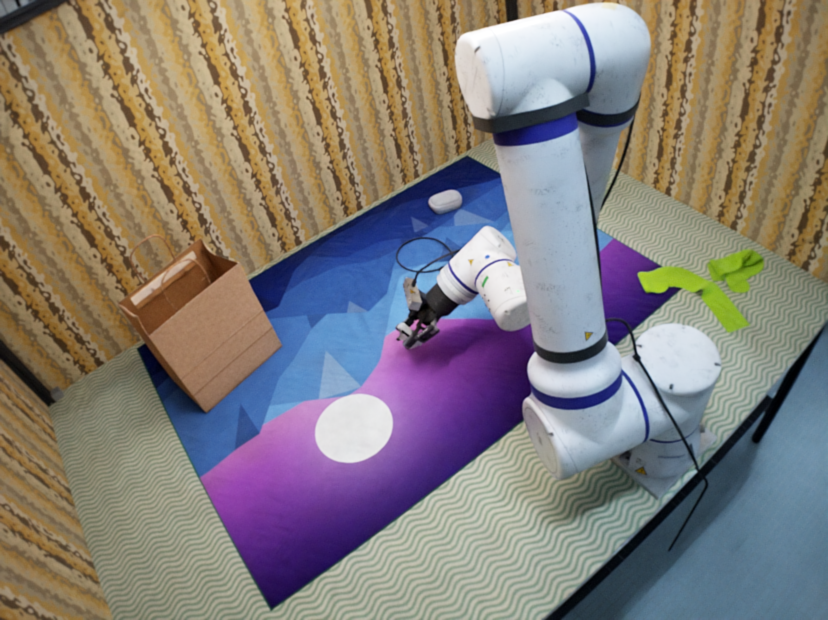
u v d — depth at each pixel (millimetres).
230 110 1438
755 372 1249
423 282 1619
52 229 1302
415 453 1256
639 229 1636
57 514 1148
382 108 1730
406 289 1316
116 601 1099
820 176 1247
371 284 1646
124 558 1169
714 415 1196
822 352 2101
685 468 1104
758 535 1685
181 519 1222
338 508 1192
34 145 1170
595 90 723
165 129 1357
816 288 1382
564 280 804
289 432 1343
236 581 1108
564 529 1088
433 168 1999
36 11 996
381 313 1562
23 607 782
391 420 1325
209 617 1060
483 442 1249
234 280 1325
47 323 1419
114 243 1432
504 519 1123
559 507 1121
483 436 1259
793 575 1571
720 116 1404
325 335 1539
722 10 1219
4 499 950
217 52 1329
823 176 1239
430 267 1657
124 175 1353
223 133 1462
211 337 1340
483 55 650
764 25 1153
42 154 1193
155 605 1087
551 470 989
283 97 1511
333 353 1491
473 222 1766
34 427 1322
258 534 1174
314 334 1548
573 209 758
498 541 1094
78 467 1357
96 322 1516
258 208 1658
